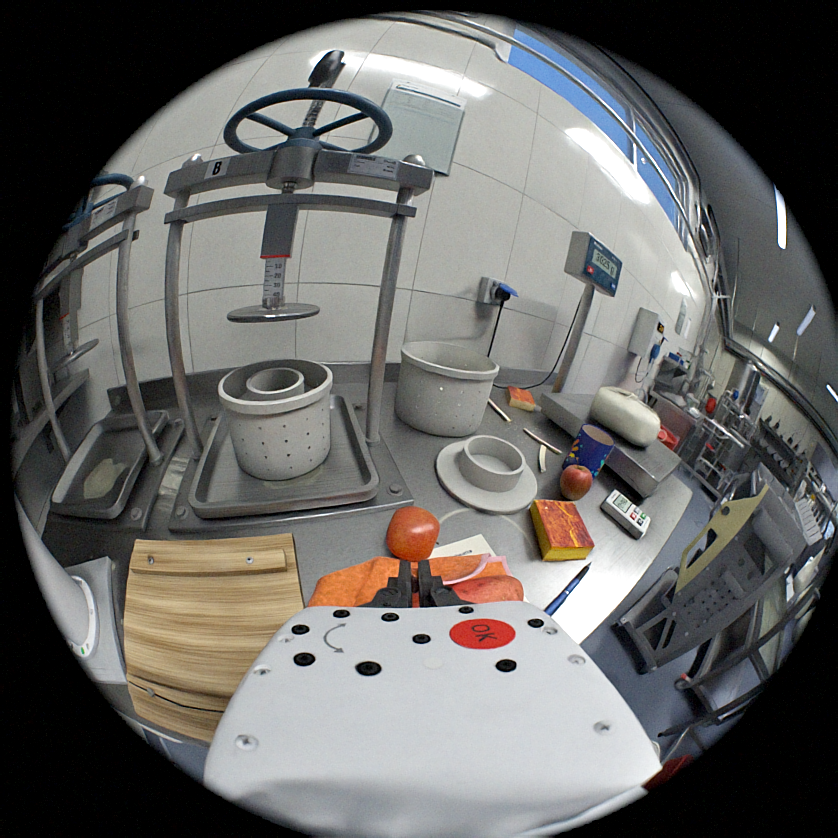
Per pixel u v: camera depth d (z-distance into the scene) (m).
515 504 0.389
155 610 0.115
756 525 0.325
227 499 0.279
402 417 0.557
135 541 0.159
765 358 2.343
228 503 0.248
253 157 0.129
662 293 1.111
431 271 0.617
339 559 0.273
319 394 0.317
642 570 0.300
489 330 0.794
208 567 0.182
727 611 0.339
